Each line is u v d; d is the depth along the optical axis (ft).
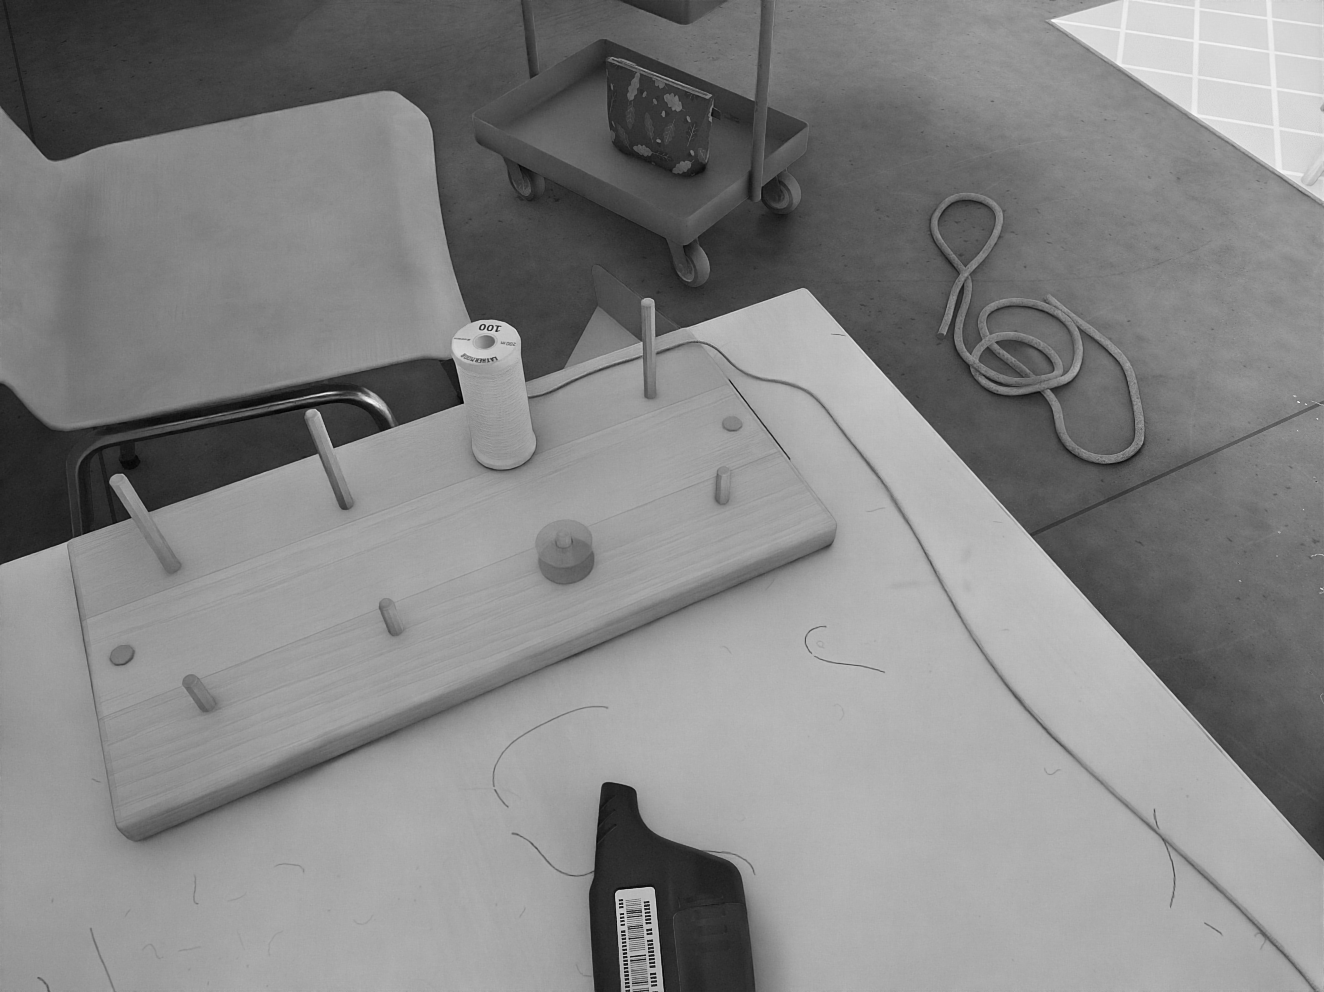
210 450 4.689
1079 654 1.222
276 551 1.267
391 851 1.081
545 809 1.108
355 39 7.004
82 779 1.133
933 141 6.196
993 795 1.115
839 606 1.266
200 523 1.295
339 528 1.288
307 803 1.114
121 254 3.244
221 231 3.289
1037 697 1.187
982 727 1.164
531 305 5.294
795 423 1.457
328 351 2.850
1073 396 4.865
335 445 4.703
